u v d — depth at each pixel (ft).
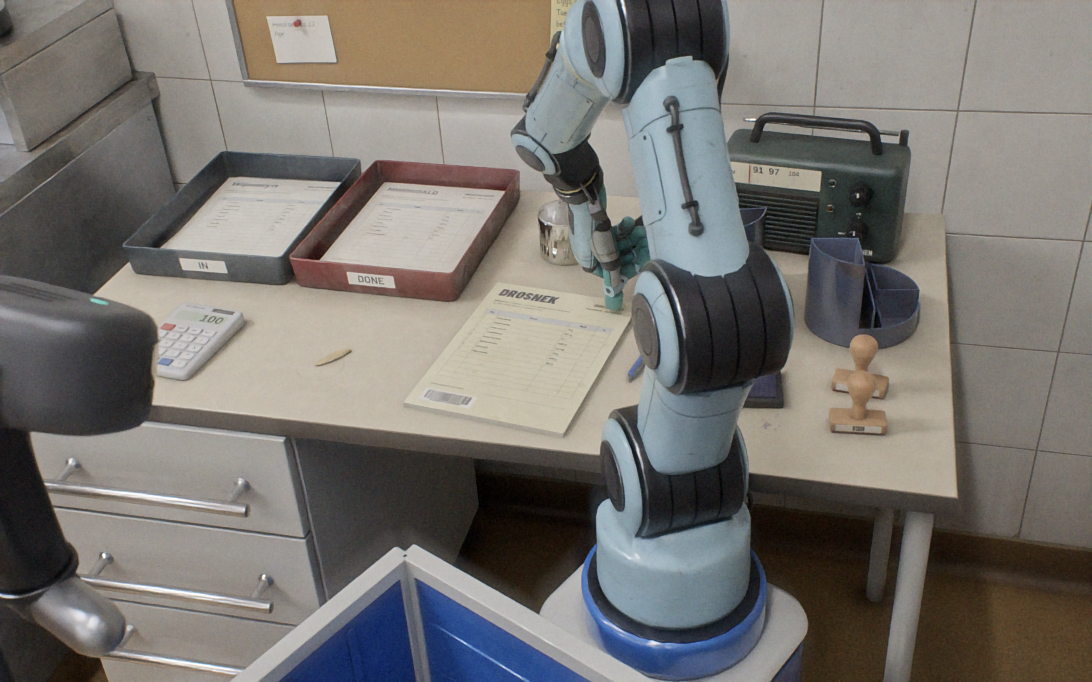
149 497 4.983
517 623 4.120
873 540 6.866
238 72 6.627
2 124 5.943
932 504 4.224
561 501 7.774
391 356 5.131
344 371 5.058
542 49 6.037
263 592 5.292
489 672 4.423
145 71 6.778
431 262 5.670
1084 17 5.387
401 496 6.235
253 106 6.723
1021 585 7.122
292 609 5.422
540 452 4.557
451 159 6.584
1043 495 6.821
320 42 6.329
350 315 5.429
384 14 6.154
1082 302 6.123
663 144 3.185
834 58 5.748
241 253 5.905
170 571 5.487
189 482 5.122
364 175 6.283
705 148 3.187
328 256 5.778
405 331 5.289
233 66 6.614
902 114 5.815
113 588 5.365
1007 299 6.213
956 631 6.866
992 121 5.730
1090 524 6.851
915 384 4.737
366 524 5.789
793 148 5.456
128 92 6.537
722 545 3.922
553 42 3.903
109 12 6.438
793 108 5.933
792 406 4.667
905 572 4.560
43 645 6.284
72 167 6.133
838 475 4.315
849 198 5.268
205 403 4.928
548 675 4.160
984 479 6.862
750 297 3.146
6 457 2.235
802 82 5.849
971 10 5.481
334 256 5.775
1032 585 7.112
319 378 5.026
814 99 5.884
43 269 5.985
